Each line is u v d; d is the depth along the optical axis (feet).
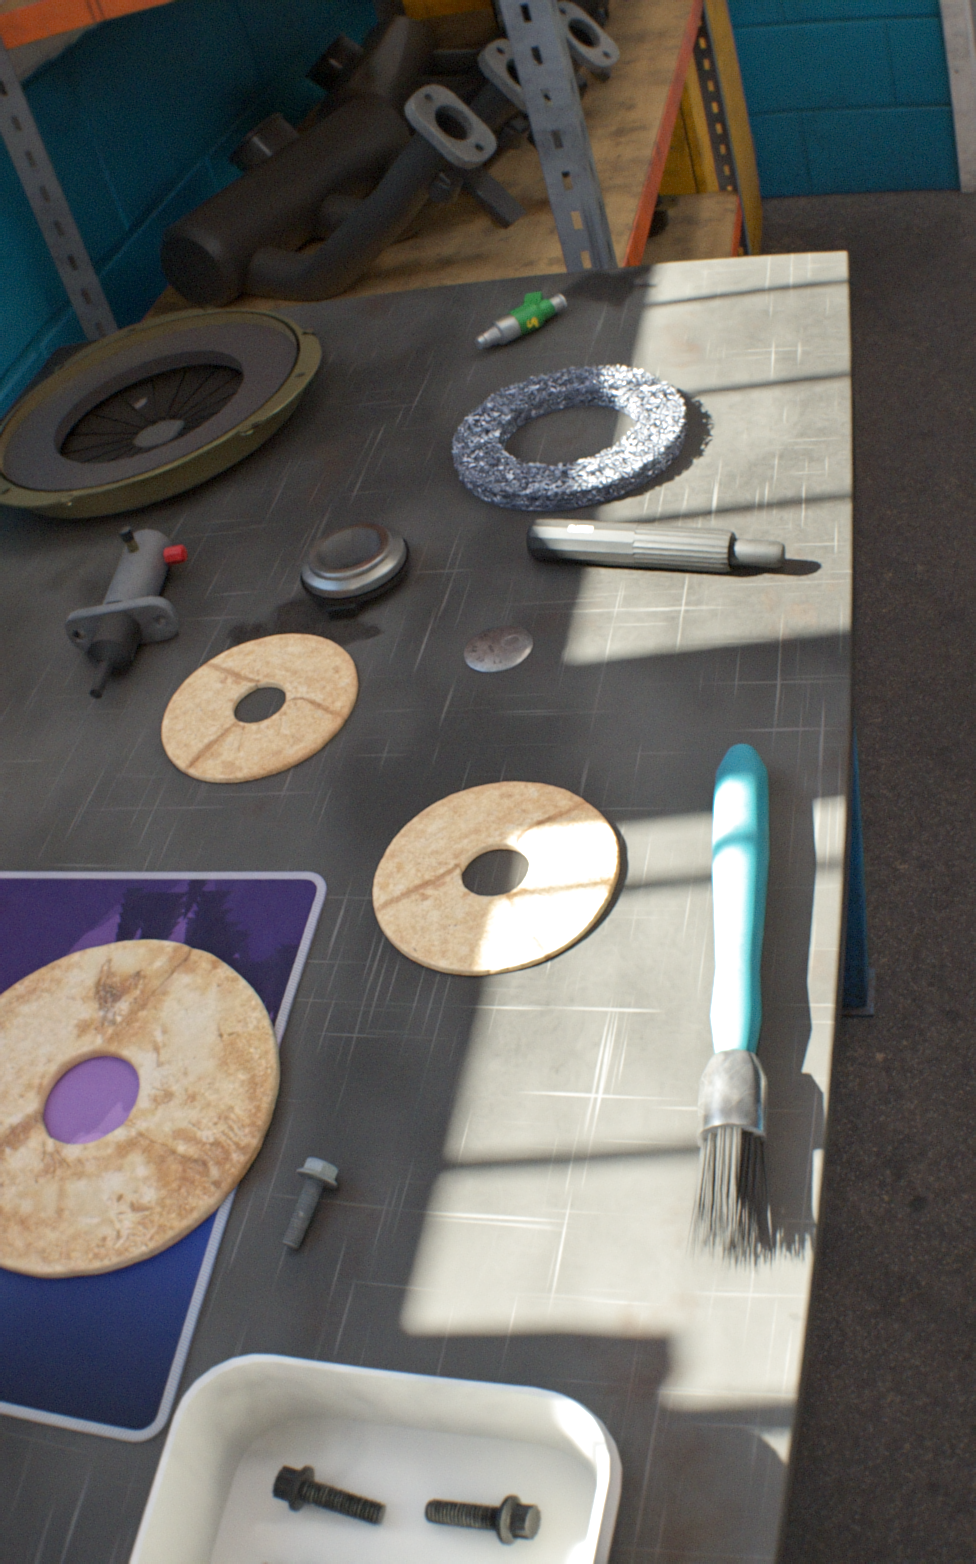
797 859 2.107
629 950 2.065
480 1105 1.939
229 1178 1.910
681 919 2.082
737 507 2.734
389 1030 2.064
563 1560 1.451
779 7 9.153
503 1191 1.836
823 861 2.092
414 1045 2.035
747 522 2.694
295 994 2.149
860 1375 4.305
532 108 3.445
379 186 3.845
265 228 4.326
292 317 3.801
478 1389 1.482
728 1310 1.644
